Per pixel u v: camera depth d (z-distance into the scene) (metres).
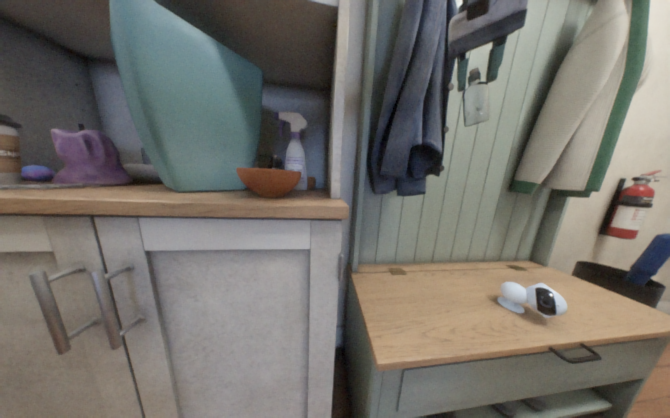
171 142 0.257
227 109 0.306
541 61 0.591
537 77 0.601
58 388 0.266
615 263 0.920
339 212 0.252
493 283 0.584
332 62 0.392
